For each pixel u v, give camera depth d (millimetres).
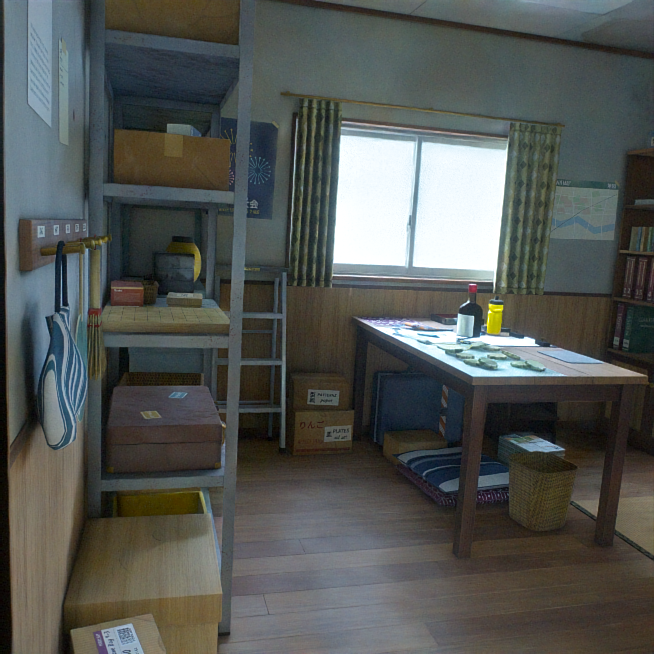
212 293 2613
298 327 3683
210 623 1438
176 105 2461
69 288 1391
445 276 3959
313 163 3553
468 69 3694
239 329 1775
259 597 2121
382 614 2066
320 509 2819
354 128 3658
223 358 3442
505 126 3807
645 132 4050
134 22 1633
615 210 4083
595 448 3890
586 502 3052
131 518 1757
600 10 3292
